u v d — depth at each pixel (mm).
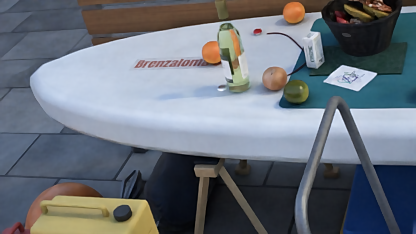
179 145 2086
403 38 2150
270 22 2460
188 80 2229
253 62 2235
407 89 1904
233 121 1977
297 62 2169
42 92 2418
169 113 2083
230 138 1982
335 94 1963
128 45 2561
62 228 2056
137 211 2048
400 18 2266
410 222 2378
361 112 1861
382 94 1910
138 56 2462
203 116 2027
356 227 2415
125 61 2451
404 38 2148
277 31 2387
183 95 2153
